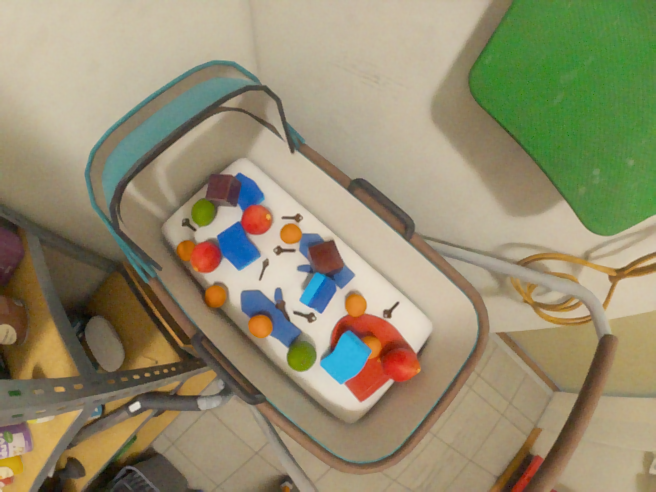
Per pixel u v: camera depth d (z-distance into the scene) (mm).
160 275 415
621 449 467
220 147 618
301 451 969
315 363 540
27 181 279
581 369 866
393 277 612
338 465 329
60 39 182
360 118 518
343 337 497
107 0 200
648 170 125
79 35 207
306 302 483
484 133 345
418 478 952
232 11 412
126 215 454
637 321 491
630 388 617
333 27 370
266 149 597
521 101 205
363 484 931
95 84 302
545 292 462
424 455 996
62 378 199
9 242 236
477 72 222
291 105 649
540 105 191
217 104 269
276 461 940
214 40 444
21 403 112
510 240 455
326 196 561
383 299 599
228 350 412
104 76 307
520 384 1138
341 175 487
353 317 571
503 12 190
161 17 309
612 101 126
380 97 438
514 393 1119
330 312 578
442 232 607
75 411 218
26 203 298
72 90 268
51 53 184
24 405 114
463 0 210
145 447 792
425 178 518
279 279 590
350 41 375
